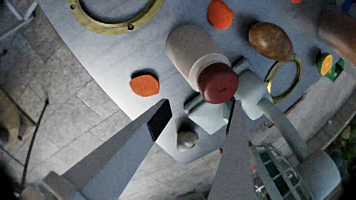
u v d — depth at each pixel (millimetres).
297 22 274
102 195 73
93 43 212
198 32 211
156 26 224
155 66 255
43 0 156
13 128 743
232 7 233
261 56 295
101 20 199
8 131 739
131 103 279
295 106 1803
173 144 362
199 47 182
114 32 210
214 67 160
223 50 269
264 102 247
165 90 282
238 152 75
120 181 88
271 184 111
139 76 249
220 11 224
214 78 154
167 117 138
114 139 99
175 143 362
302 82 376
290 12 258
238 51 277
